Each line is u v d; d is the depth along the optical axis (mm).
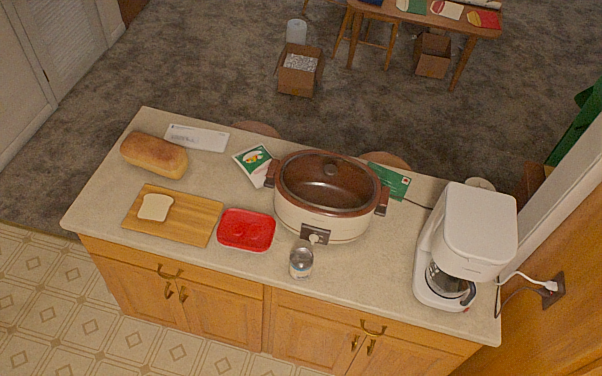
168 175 1626
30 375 2075
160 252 1500
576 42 4133
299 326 1724
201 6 3986
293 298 1538
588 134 1210
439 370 1703
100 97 3197
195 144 1775
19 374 2073
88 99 3175
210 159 1744
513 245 1211
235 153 1773
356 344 1629
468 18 2801
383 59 3738
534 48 4018
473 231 1228
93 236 1536
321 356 1911
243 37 3761
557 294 1248
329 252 1539
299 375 2172
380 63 3701
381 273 1507
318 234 1473
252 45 3705
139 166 1665
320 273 1488
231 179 1693
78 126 3015
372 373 1917
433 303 1418
